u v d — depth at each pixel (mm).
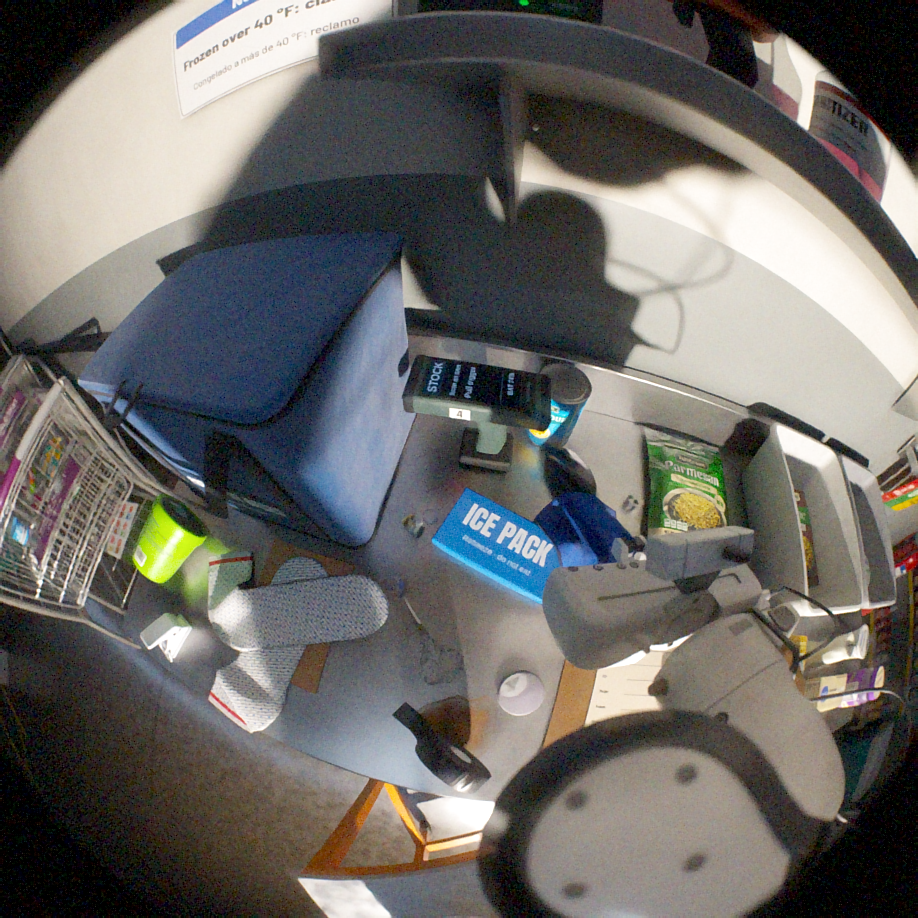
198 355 206
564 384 428
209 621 356
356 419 307
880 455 334
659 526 413
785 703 80
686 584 186
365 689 333
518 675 340
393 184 308
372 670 345
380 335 319
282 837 606
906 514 385
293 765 823
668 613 188
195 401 181
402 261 407
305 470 250
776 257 226
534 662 353
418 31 51
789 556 305
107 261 396
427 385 370
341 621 368
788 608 146
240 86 153
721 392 440
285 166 284
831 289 203
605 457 499
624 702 314
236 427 191
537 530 417
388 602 387
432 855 639
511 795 72
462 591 399
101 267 409
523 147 227
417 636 369
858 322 202
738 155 108
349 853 612
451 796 262
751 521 424
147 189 268
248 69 132
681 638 203
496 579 392
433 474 481
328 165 287
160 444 291
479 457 468
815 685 225
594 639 183
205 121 192
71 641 840
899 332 143
